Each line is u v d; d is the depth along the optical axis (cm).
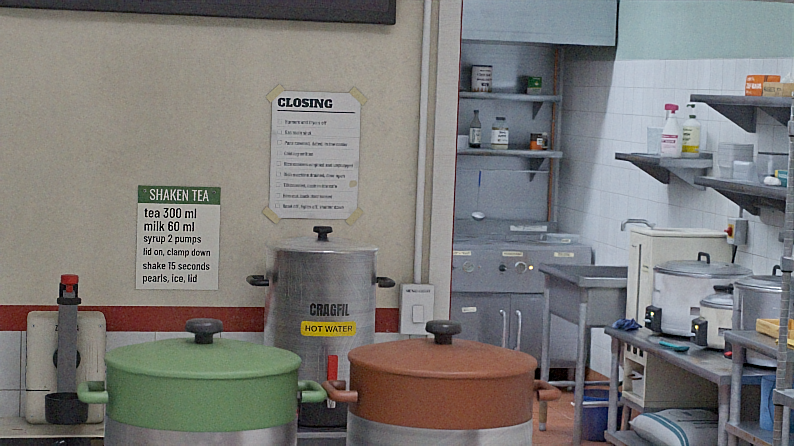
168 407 190.0
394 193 406.3
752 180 754.4
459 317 994.8
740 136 813.9
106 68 388.7
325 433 373.7
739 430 658.2
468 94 1034.7
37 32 384.6
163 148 393.2
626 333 779.0
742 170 760.1
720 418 677.8
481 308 997.3
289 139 399.2
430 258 408.4
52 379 373.9
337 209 403.1
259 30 395.7
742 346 652.2
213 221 396.8
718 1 842.0
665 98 907.7
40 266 389.4
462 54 1060.1
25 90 385.2
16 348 389.8
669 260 809.7
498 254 996.6
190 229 395.8
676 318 765.3
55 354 371.3
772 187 717.5
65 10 380.4
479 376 196.3
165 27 390.9
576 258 1007.5
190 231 395.8
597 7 974.8
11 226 387.1
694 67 870.1
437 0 404.4
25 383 376.9
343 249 373.5
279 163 399.1
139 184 392.7
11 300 388.6
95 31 387.5
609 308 843.3
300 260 372.5
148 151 392.5
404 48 403.7
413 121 405.7
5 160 385.6
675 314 765.6
